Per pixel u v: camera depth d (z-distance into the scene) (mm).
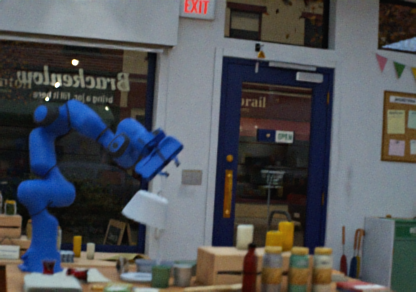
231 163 5762
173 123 5633
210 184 5697
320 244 5970
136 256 5207
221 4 5743
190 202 5669
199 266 3068
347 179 6044
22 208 7584
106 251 5651
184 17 5641
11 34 5252
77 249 5200
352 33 6063
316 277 2821
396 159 6170
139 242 5723
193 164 5676
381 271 5741
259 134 5829
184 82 5658
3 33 5235
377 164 6124
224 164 5746
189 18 5670
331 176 5985
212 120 5703
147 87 5747
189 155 5668
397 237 5643
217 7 5734
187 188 5662
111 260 5160
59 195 3080
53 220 3070
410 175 6215
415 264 5690
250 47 5809
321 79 5920
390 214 6159
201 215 5693
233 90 5768
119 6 5401
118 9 5399
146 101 5749
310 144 5958
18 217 4974
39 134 3147
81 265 4868
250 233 3068
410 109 6211
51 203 3062
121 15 5405
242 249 3059
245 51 5780
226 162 5751
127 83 5734
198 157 5688
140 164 2914
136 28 5437
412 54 6227
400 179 6187
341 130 6030
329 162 5994
